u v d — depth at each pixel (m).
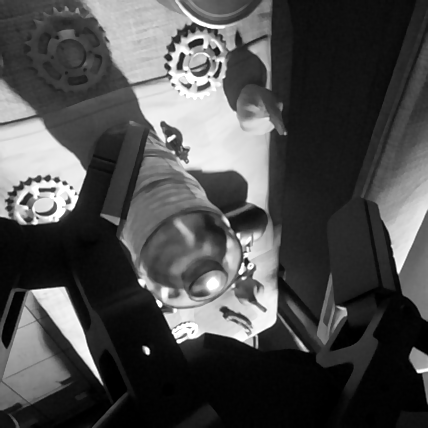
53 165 0.367
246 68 0.402
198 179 0.468
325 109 0.609
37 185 0.367
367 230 0.123
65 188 0.383
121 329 0.072
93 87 0.336
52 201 0.390
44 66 0.311
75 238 0.084
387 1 0.435
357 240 0.127
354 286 0.122
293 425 0.081
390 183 0.363
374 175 0.366
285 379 0.086
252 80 0.415
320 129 0.641
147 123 0.387
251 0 0.285
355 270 0.124
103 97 0.349
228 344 0.086
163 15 0.330
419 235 0.531
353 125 0.565
